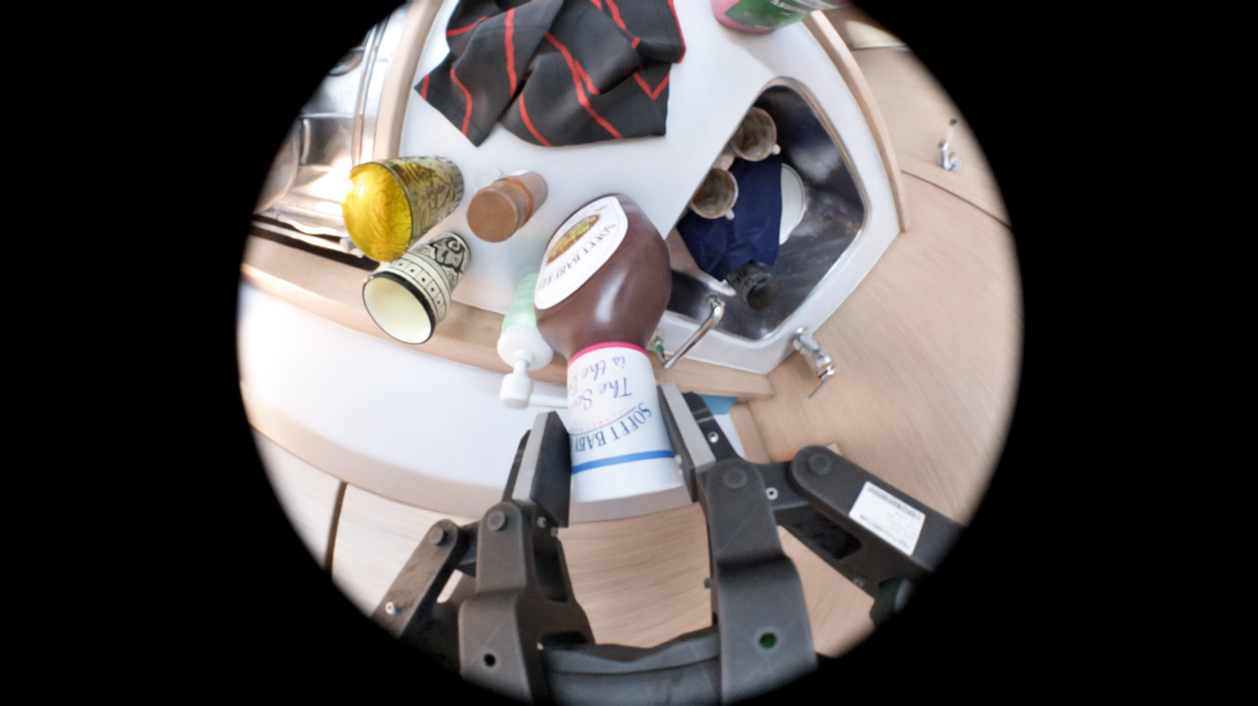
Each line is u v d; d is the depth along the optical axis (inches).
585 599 2.67
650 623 2.49
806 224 15.36
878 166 6.92
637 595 3.05
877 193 8.22
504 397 5.99
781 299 17.15
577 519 8.78
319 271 5.29
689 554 4.27
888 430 9.21
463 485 7.36
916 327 8.85
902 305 10.10
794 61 4.01
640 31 3.50
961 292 5.42
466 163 6.02
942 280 6.91
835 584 3.58
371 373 7.68
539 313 5.37
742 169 13.03
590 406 3.00
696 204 14.40
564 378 14.01
